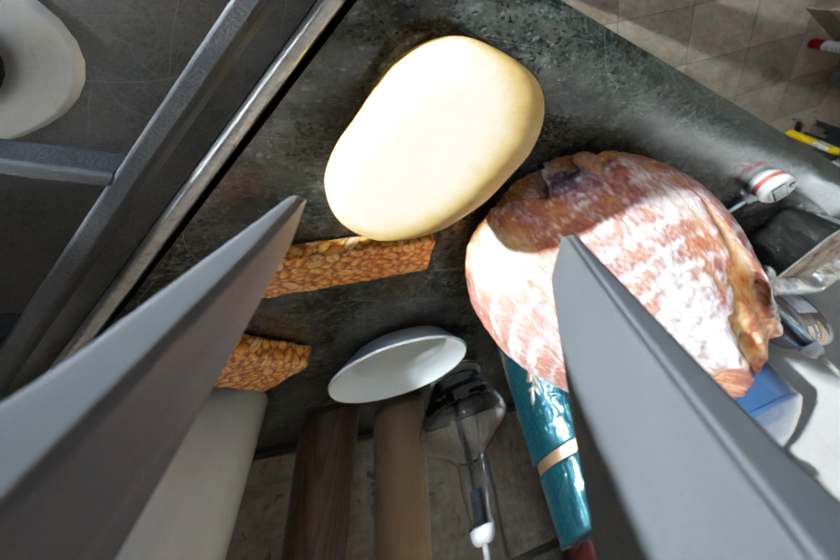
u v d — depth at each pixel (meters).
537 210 0.167
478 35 0.154
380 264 0.188
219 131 0.148
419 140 0.105
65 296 0.117
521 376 0.227
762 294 0.159
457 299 0.254
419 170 0.105
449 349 0.269
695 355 0.134
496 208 0.183
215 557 0.168
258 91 0.129
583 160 0.189
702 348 0.135
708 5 1.403
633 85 0.199
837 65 1.914
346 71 0.144
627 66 0.191
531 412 0.209
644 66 0.200
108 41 0.121
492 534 0.215
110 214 0.105
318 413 0.267
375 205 0.108
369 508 0.275
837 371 0.238
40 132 0.128
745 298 0.152
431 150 0.105
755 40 1.598
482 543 0.211
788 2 1.539
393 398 0.301
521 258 0.162
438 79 0.104
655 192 0.171
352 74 0.145
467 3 0.145
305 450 0.248
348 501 0.230
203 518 0.171
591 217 0.157
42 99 0.120
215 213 0.158
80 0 0.113
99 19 0.117
